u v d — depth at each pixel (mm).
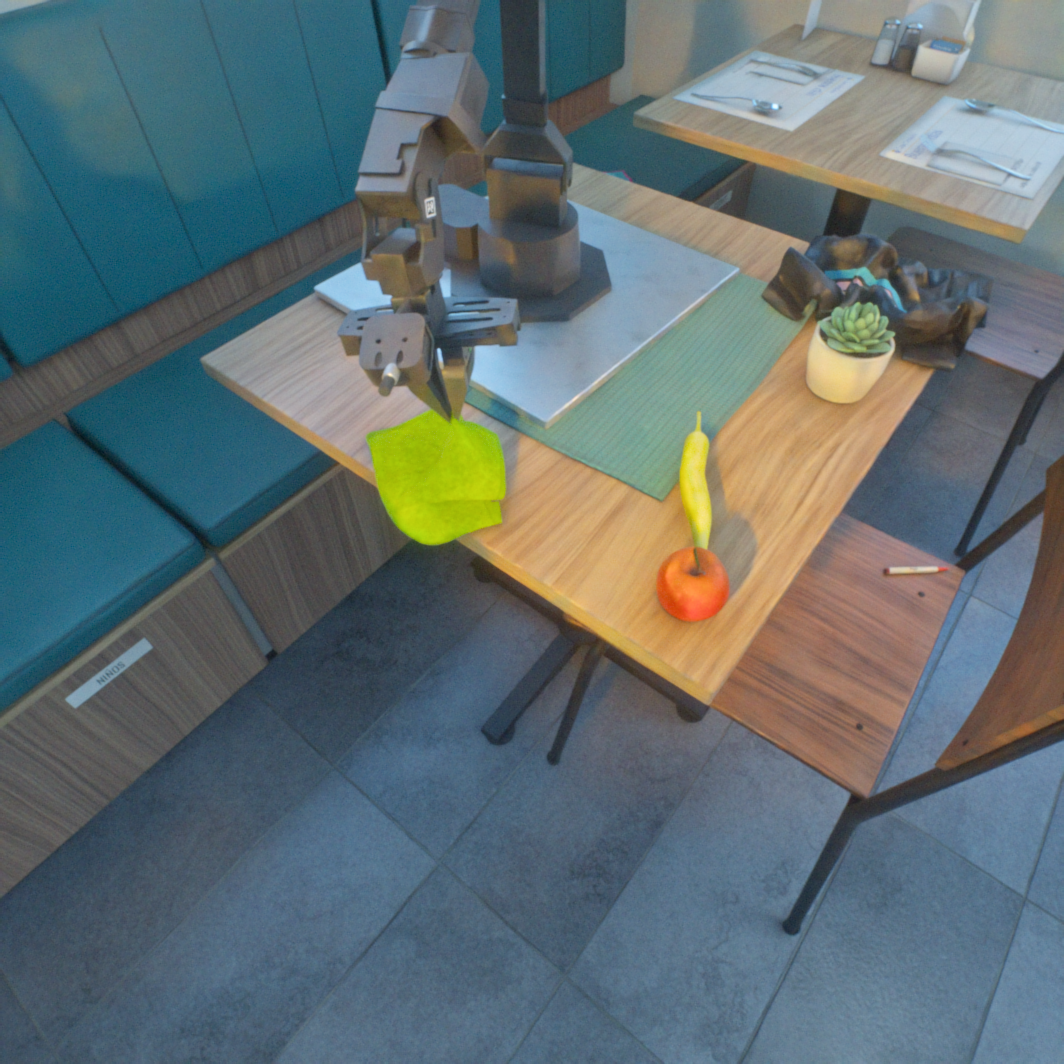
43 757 1014
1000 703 619
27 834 1059
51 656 917
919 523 1636
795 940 1098
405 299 537
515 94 737
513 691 1324
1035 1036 1012
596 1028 1027
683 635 593
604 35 1947
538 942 1099
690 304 873
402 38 520
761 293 913
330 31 1334
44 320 1170
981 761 603
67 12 1013
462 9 518
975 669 1395
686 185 1720
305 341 857
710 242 1000
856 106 1320
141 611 1004
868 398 784
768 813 1222
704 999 1049
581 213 1022
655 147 1858
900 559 1015
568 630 1372
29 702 924
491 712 1346
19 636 919
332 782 1262
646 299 880
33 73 1011
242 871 1167
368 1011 1042
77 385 1318
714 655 581
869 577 996
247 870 1168
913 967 1072
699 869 1166
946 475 1733
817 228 2190
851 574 999
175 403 1214
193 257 1323
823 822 1211
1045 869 1158
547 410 749
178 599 1077
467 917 1122
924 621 949
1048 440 1810
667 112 1302
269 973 1073
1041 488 1704
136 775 1191
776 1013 1037
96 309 1228
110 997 1052
